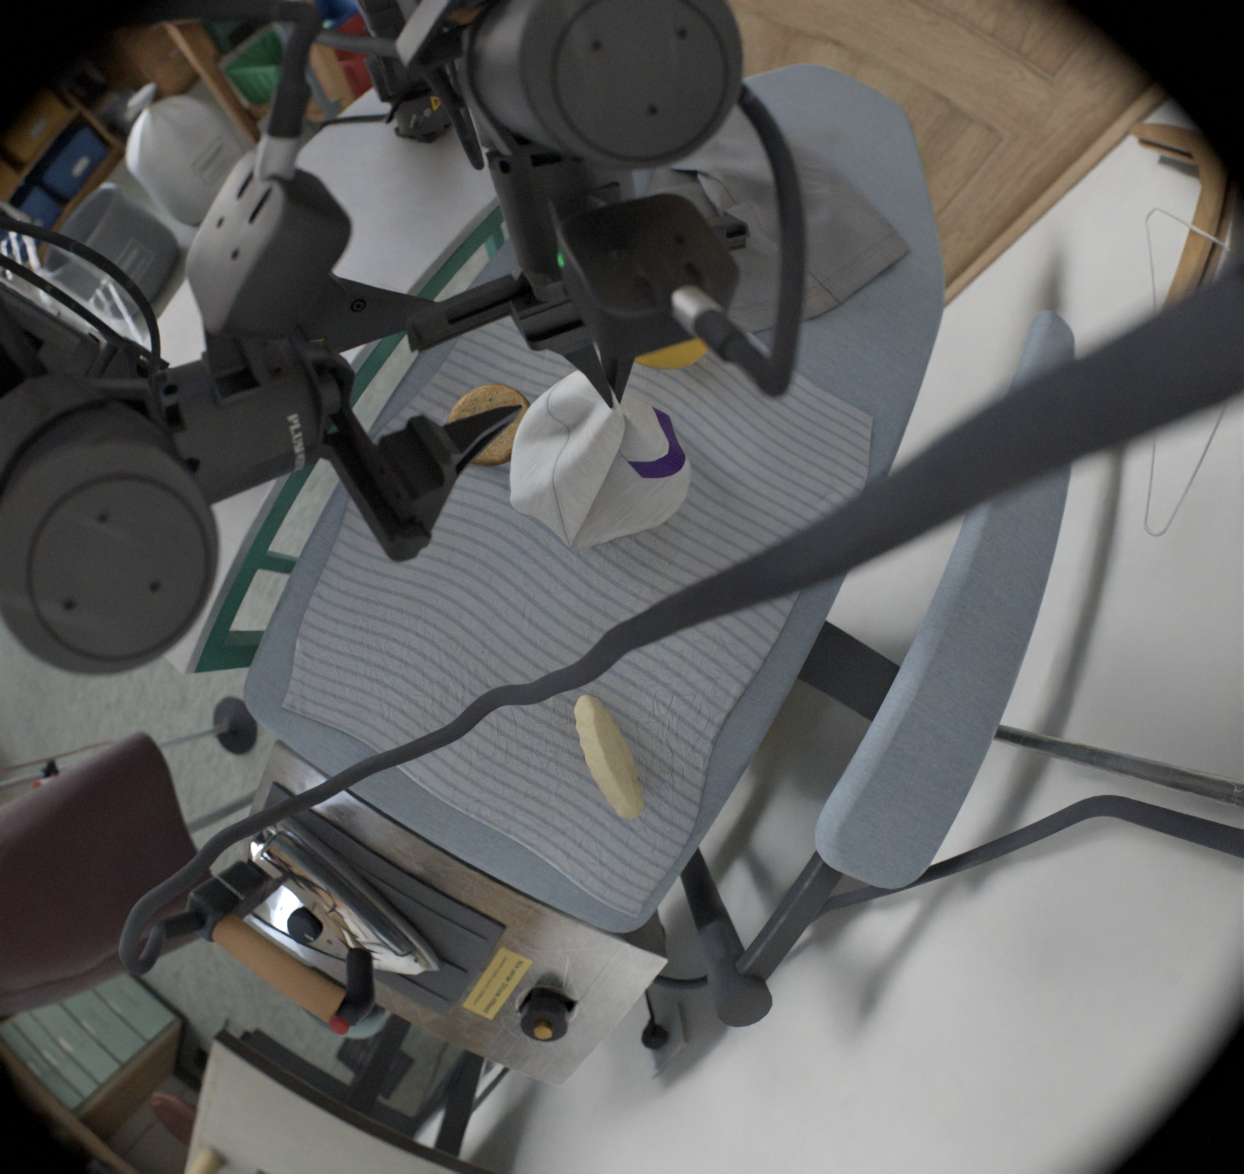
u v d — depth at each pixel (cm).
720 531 38.3
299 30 5.5
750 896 59.6
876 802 27.3
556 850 37.4
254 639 46.4
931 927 30.5
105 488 7.7
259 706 37.8
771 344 10.7
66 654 8.0
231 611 39.4
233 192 9.2
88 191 132.8
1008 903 25.1
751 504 38.4
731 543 38.3
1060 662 31.6
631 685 37.8
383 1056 74.9
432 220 37.3
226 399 13.5
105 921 41.8
